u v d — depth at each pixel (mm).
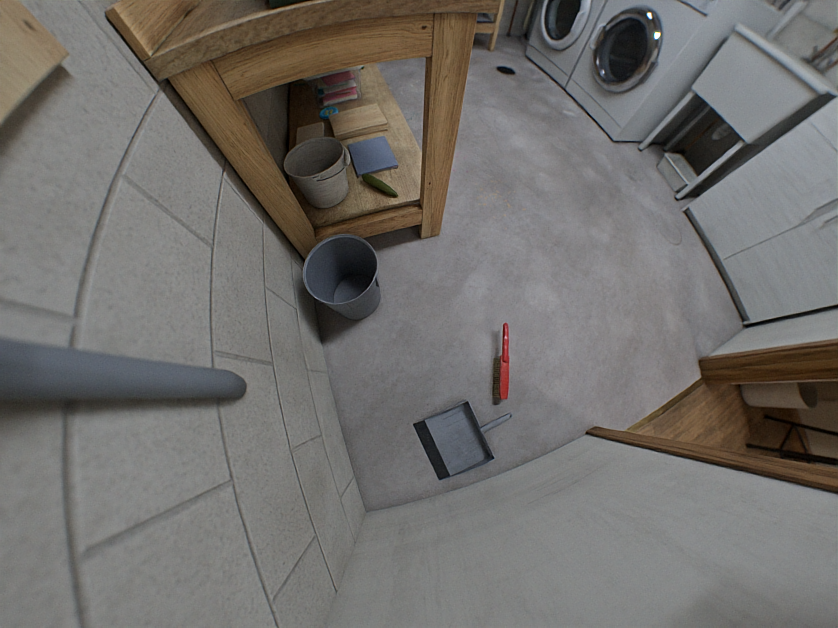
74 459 111
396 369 928
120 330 184
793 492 195
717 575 172
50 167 122
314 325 925
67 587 74
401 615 303
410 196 891
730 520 226
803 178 562
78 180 148
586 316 988
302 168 814
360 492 792
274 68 322
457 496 743
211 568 182
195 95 304
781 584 122
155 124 251
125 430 161
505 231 1103
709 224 1050
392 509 759
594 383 903
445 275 1036
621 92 1133
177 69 245
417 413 882
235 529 243
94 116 159
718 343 944
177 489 192
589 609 218
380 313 989
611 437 698
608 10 923
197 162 356
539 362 933
